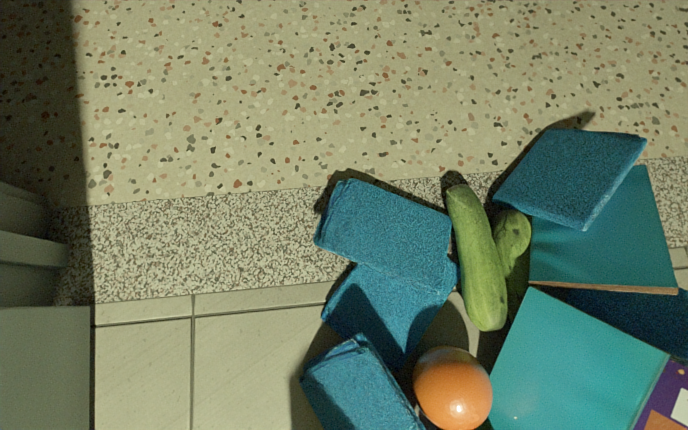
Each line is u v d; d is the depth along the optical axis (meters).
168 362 0.370
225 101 0.458
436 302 0.380
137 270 0.396
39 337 0.304
